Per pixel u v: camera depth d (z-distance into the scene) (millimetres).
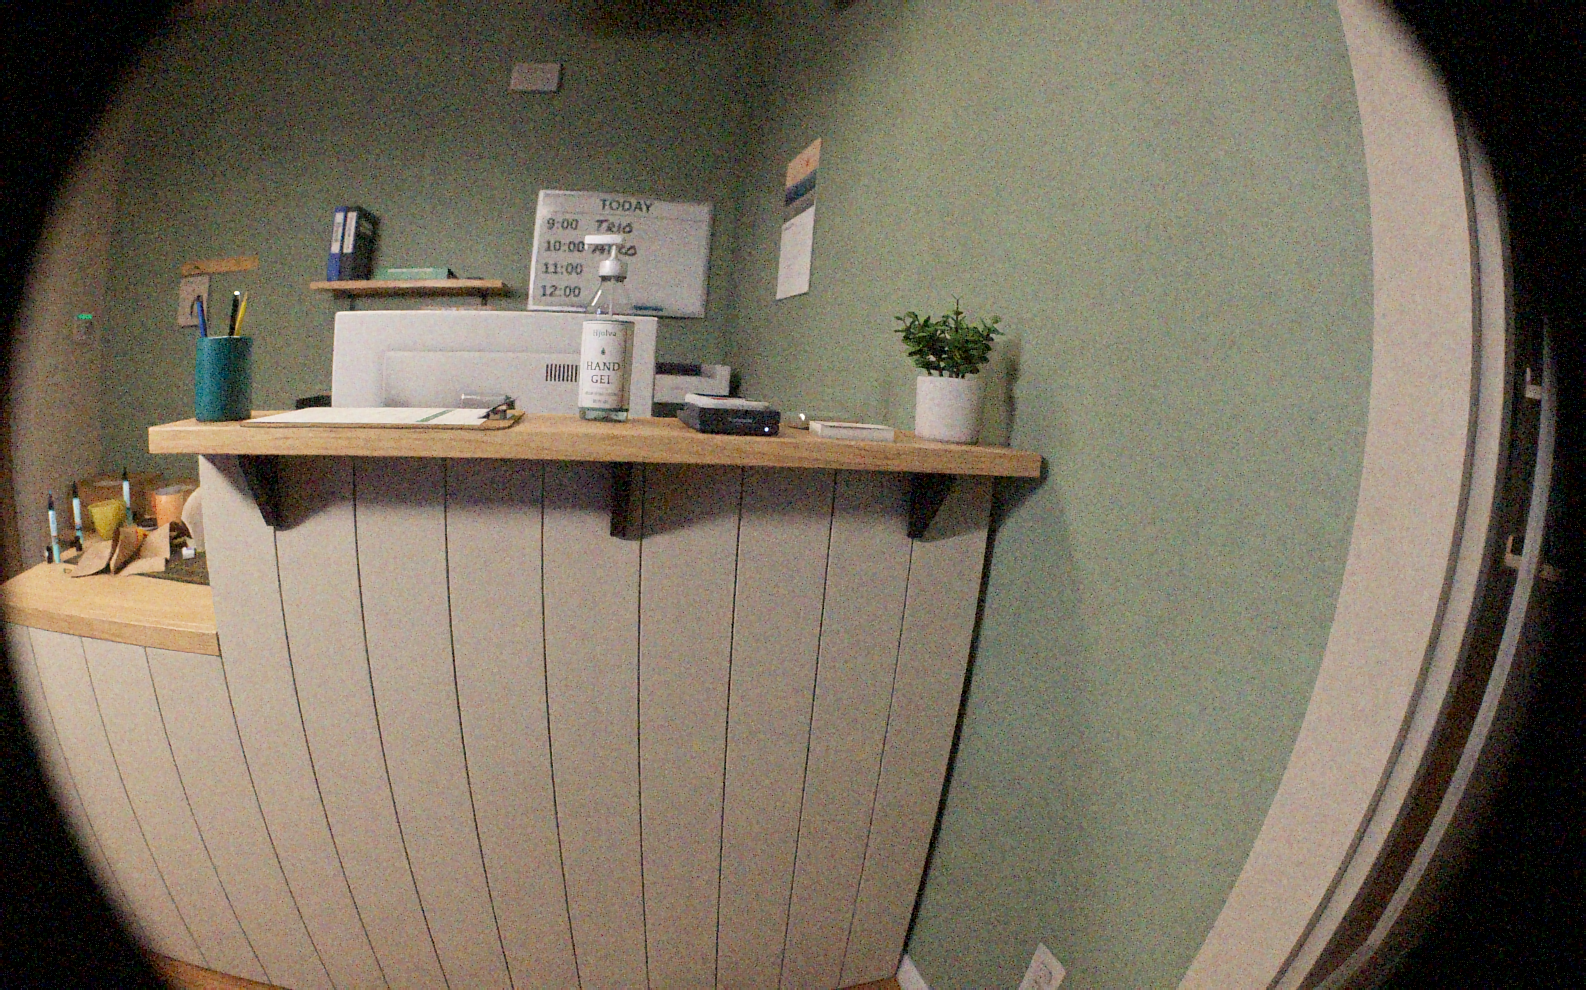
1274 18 421
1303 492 481
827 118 1670
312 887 774
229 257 2161
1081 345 787
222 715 700
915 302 1219
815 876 998
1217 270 568
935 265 1144
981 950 891
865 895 1037
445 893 836
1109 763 703
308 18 2006
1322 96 398
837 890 1017
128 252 1959
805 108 1853
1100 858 688
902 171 1256
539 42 2368
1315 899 393
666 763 889
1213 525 587
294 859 759
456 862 833
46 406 1614
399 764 787
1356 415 423
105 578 743
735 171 2718
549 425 727
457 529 761
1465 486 328
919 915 1093
